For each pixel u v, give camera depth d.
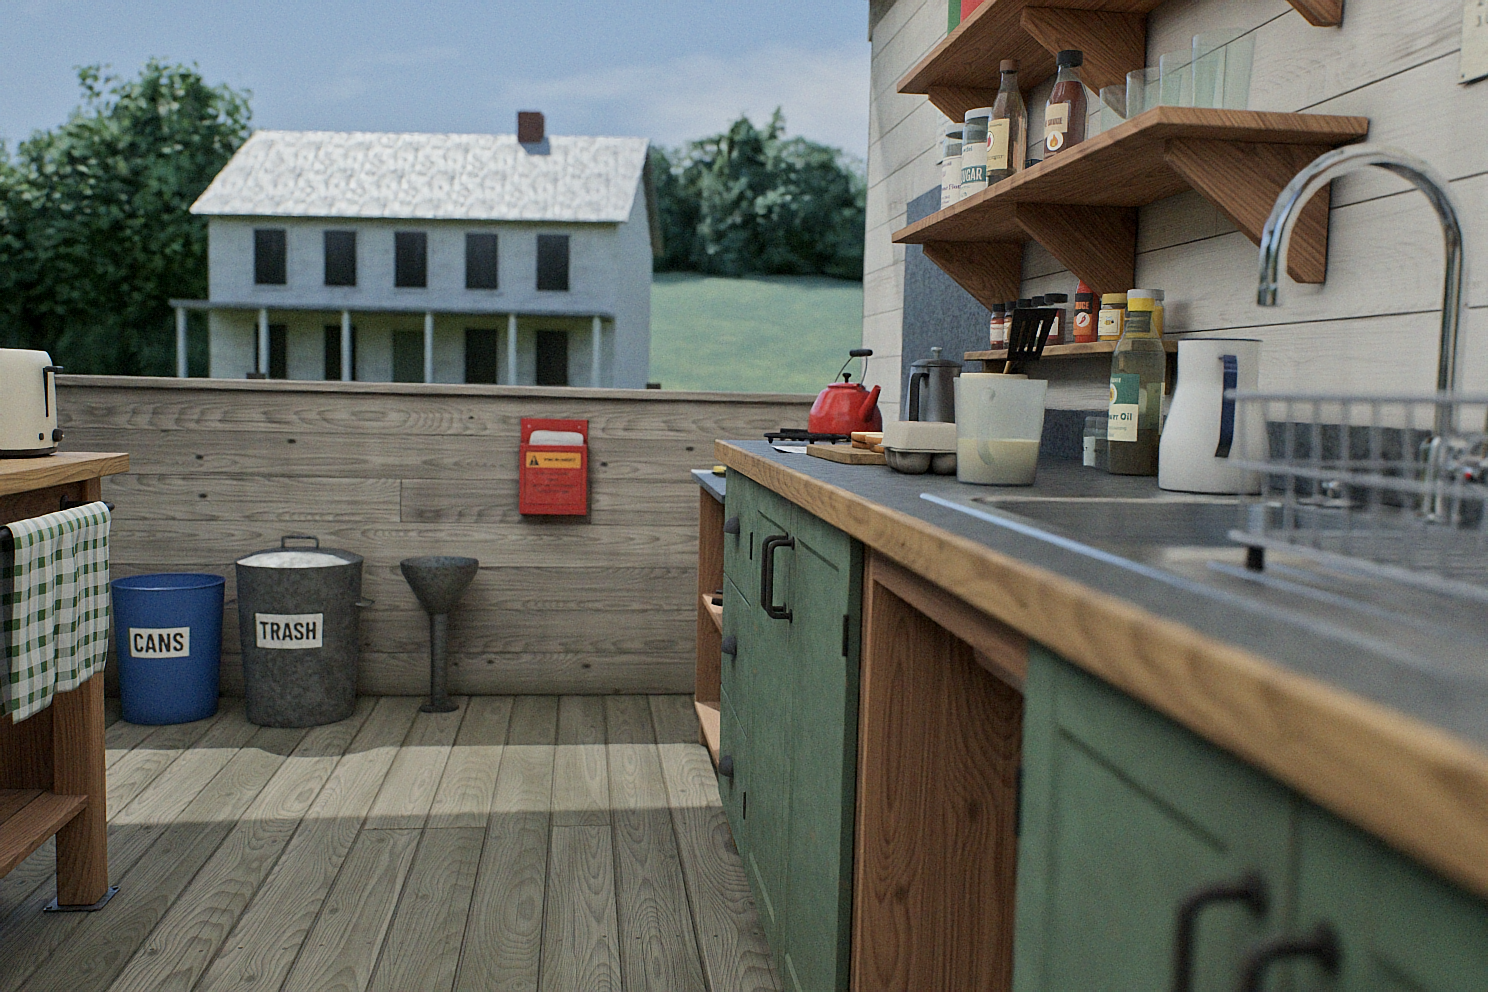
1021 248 2.726
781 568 2.034
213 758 3.376
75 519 2.078
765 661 2.192
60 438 2.318
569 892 2.549
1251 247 1.799
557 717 3.888
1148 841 0.720
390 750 3.490
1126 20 2.130
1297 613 0.681
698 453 4.146
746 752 2.386
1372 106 1.528
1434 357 1.410
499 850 2.767
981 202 2.156
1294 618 0.678
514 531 4.093
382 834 2.846
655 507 4.143
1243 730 0.564
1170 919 0.692
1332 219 1.606
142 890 2.505
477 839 2.830
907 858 1.508
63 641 2.032
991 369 2.709
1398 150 1.200
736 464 2.403
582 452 4.030
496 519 4.083
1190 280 1.978
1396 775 0.458
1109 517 1.430
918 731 1.496
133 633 3.641
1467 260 1.216
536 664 4.140
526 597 4.116
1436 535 0.937
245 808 2.993
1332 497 1.415
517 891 2.547
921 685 1.491
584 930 2.374
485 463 4.063
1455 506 0.875
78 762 2.393
